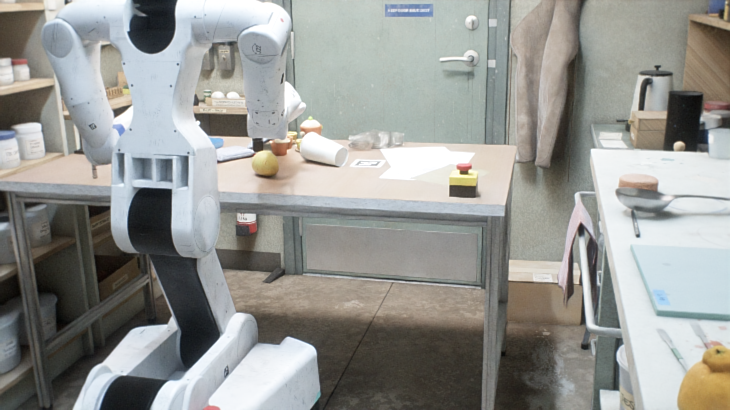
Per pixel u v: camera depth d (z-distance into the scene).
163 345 1.843
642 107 2.643
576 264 3.041
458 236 3.232
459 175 1.884
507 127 3.048
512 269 2.996
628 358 0.834
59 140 2.497
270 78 1.611
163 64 1.584
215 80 3.294
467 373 2.553
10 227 2.326
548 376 2.525
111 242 3.287
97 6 1.610
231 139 2.666
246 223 3.352
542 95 2.876
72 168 2.263
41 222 2.486
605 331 1.003
